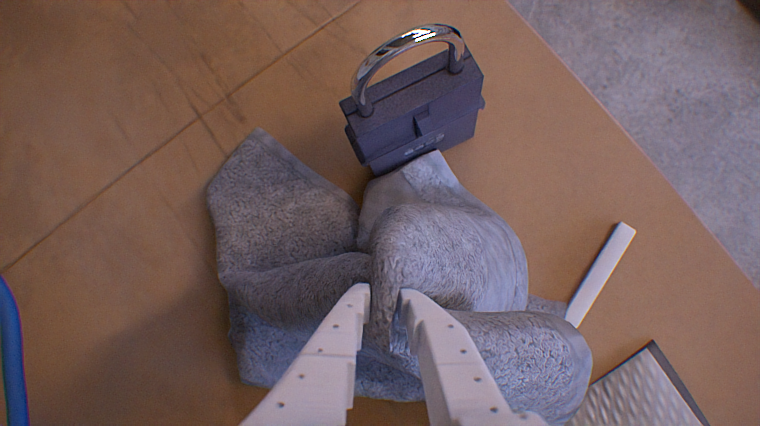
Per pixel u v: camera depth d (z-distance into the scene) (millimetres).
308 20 387
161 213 371
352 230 328
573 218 338
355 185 359
